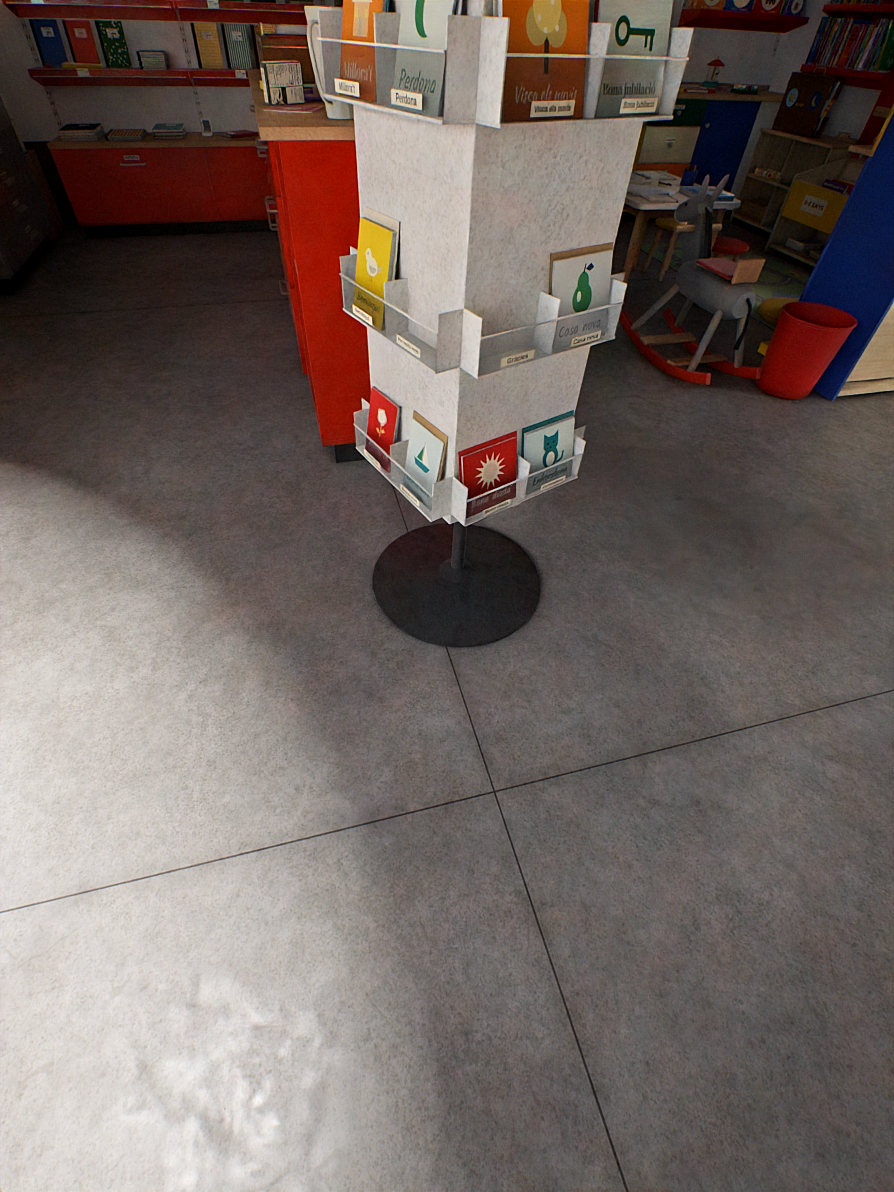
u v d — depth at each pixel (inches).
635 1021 34.02
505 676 51.64
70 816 41.47
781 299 116.98
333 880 39.07
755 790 44.67
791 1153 30.07
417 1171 29.22
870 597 60.43
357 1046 32.77
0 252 108.28
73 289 116.80
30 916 36.82
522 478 41.72
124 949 35.74
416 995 34.61
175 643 53.02
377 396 43.61
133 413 82.21
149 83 133.48
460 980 35.23
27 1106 30.38
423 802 43.16
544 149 27.75
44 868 38.91
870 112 141.53
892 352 89.43
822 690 51.67
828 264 88.77
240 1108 30.70
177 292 117.18
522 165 27.62
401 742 46.64
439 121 24.26
